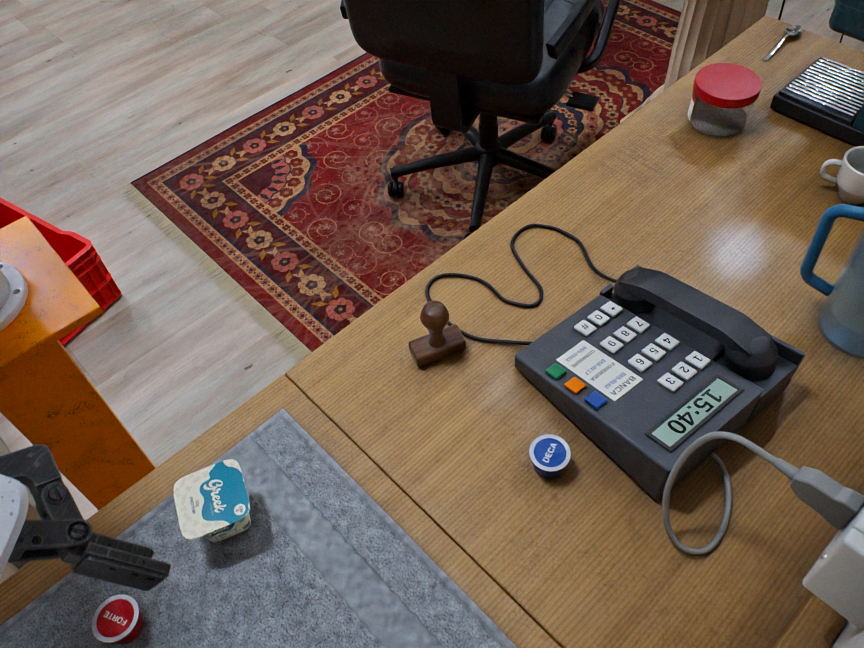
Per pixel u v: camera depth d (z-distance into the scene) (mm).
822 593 503
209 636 626
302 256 2168
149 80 2822
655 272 792
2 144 2610
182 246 2231
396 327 836
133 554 342
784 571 640
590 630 618
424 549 670
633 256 886
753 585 634
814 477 510
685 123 1043
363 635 620
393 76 1899
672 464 637
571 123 2503
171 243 2242
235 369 1926
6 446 1802
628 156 1004
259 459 732
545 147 2429
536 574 650
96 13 3179
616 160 1000
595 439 716
